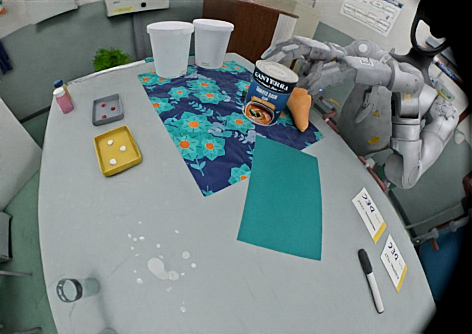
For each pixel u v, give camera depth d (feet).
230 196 0.796
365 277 0.490
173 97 1.230
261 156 0.928
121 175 0.855
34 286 2.458
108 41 4.915
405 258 0.467
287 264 0.602
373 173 2.858
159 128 1.045
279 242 0.661
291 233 0.680
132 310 0.511
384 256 0.520
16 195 3.683
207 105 1.179
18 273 2.239
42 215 0.709
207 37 1.251
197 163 0.898
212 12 3.515
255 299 0.531
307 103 1.008
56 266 0.579
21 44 3.363
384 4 1.536
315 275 0.555
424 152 0.416
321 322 0.421
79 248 0.639
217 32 1.191
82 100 1.255
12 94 4.415
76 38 4.280
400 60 0.495
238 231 0.701
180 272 0.607
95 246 0.651
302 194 0.793
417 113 0.375
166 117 1.098
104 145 0.952
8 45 3.099
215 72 1.501
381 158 3.826
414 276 0.370
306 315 0.457
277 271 0.590
